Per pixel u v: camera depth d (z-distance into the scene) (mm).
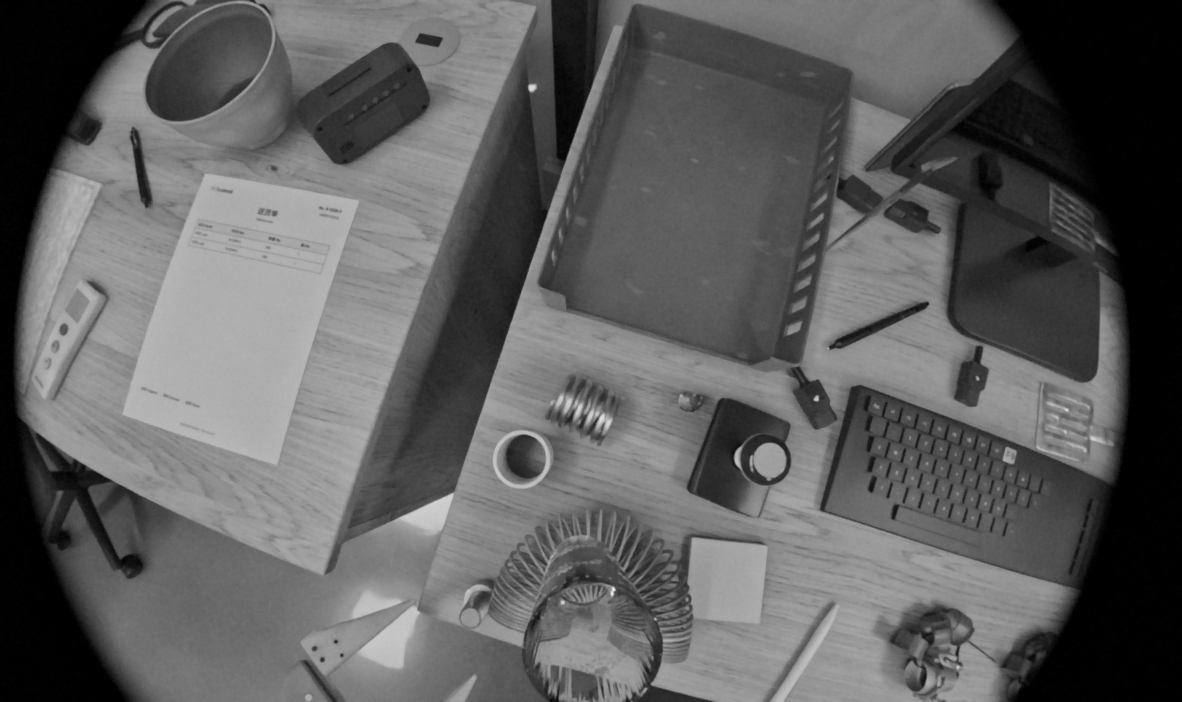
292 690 332
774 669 450
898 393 494
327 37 559
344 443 482
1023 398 493
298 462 478
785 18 531
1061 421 489
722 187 524
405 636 1128
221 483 474
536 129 900
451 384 763
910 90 560
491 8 565
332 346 497
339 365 494
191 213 520
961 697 441
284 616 1130
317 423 485
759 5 526
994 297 497
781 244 514
